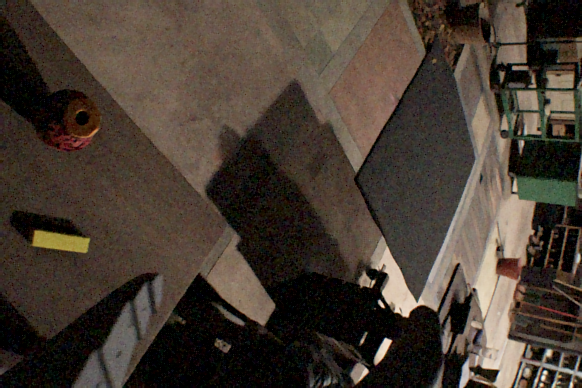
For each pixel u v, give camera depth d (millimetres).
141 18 1171
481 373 1854
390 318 1768
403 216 2501
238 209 1540
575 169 3957
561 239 6319
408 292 2706
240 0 1437
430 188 2765
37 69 259
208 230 386
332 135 1907
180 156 1336
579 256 5806
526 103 5095
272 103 1610
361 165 2108
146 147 331
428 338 90
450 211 3104
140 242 335
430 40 2663
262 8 1518
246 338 795
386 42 2191
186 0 1276
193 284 1423
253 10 1487
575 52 4711
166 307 359
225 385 729
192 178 1379
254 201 1594
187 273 373
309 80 1754
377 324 1805
